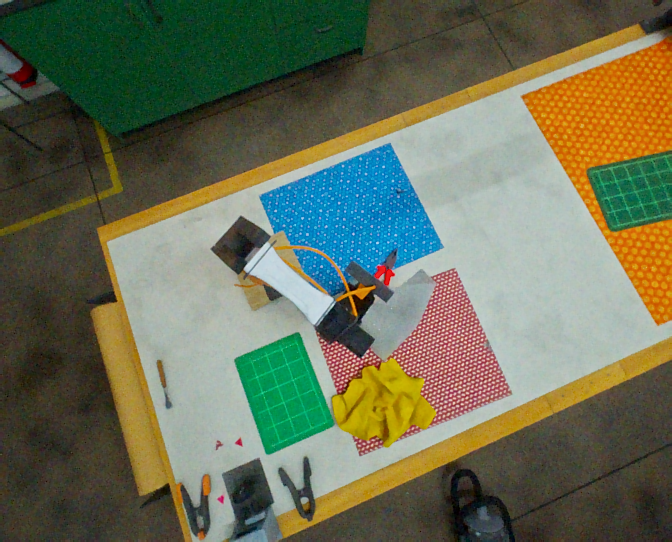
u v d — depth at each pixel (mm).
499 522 1478
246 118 2116
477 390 933
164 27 1519
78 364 1827
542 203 1041
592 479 1699
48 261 1942
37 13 1287
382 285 698
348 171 1066
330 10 1769
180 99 1925
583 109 1104
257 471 896
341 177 1062
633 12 2255
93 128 2110
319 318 600
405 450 905
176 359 956
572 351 953
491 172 1063
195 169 2050
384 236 1023
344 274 1000
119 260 1014
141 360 956
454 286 991
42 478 1716
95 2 1327
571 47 2204
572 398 928
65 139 2096
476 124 1097
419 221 1032
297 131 2096
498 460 1719
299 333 966
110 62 1571
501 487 1694
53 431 1760
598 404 1769
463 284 993
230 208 1045
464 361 949
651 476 1700
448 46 2212
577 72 1133
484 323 970
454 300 983
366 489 887
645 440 1733
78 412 1778
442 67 2180
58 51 1440
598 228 1024
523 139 1085
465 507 1495
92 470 1722
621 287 988
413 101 2132
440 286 991
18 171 2055
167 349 962
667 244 1012
